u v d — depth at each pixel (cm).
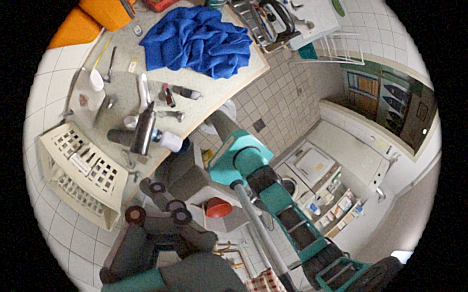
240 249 123.9
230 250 109.9
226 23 24.9
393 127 86.4
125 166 42.9
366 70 94.4
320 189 135.5
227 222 137.9
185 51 28.7
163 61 29.8
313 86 158.4
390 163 66.2
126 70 25.9
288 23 24.0
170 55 27.9
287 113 168.8
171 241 5.7
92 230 22.1
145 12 16.0
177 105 40.2
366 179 89.7
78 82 14.5
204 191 73.4
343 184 149.0
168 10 19.4
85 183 18.7
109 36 14.4
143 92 30.2
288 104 161.1
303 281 84.3
